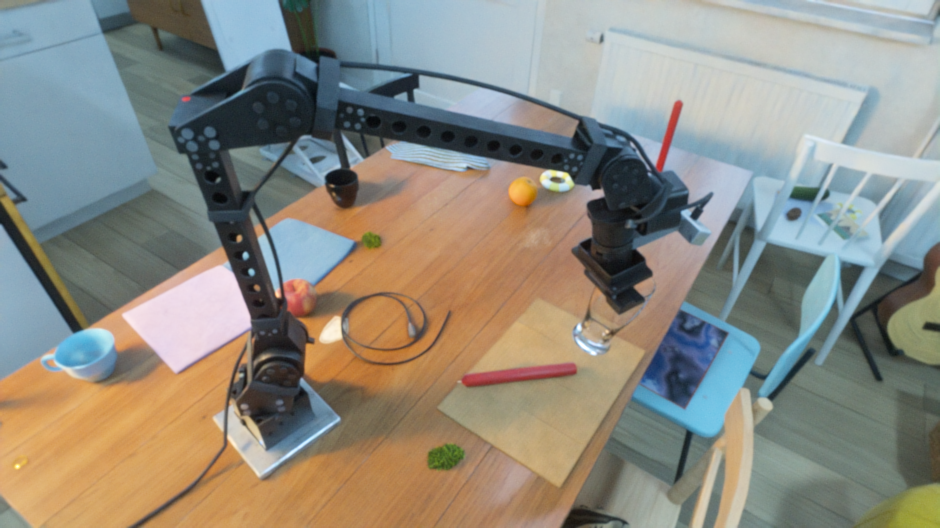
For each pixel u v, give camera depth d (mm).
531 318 1111
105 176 2388
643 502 1148
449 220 1345
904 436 1825
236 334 1046
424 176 1484
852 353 2083
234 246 655
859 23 1986
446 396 965
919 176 1541
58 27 2042
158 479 840
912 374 2018
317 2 3365
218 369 992
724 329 1519
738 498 792
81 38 2123
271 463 849
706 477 969
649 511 1135
